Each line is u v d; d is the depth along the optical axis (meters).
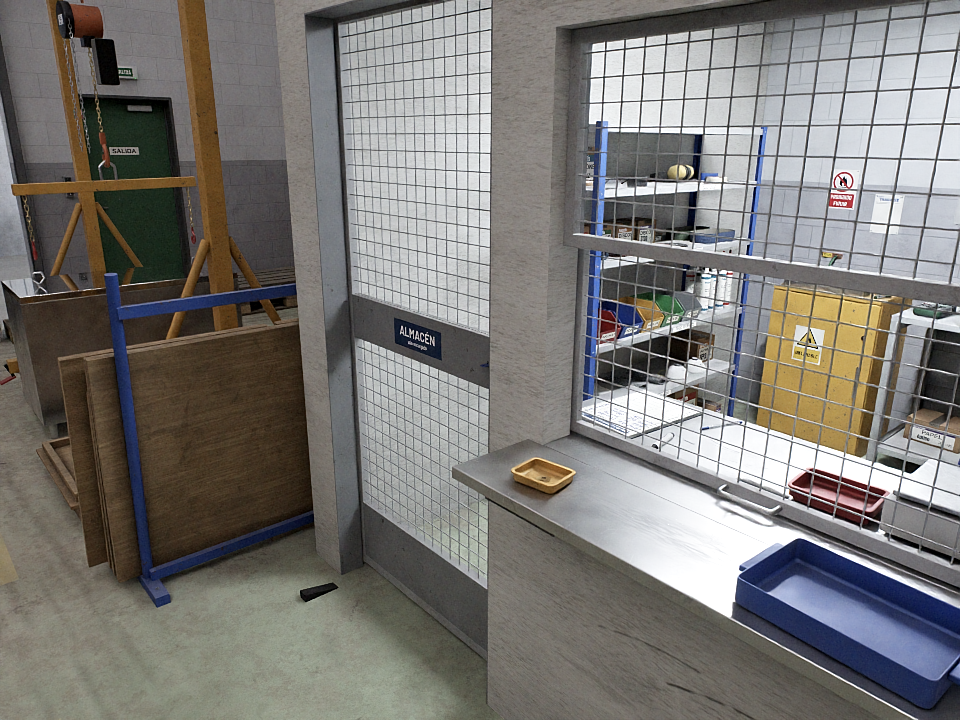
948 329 3.228
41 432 4.159
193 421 2.659
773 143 4.284
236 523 2.950
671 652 1.559
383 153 2.620
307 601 2.654
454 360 2.139
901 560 1.252
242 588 2.731
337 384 2.597
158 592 2.638
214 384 2.663
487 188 2.990
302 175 2.417
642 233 3.490
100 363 2.362
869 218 3.957
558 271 1.642
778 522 1.397
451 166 2.840
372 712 2.144
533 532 1.843
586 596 1.735
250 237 7.655
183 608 2.612
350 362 2.612
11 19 5.878
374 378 2.556
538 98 1.538
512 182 1.650
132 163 6.863
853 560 1.272
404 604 2.644
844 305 3.714
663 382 3.666
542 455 1.687
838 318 1.262
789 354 3.996
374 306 2.430
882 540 1.274
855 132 3.925
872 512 1.374
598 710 1.785
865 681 0.986
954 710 0.937
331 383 2.579
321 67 2.277
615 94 3.381
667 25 1.321
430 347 2.221
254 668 2.319
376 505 2.756
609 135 3.420
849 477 1.588
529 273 1.666
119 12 6.374
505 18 1.566
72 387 2.441
